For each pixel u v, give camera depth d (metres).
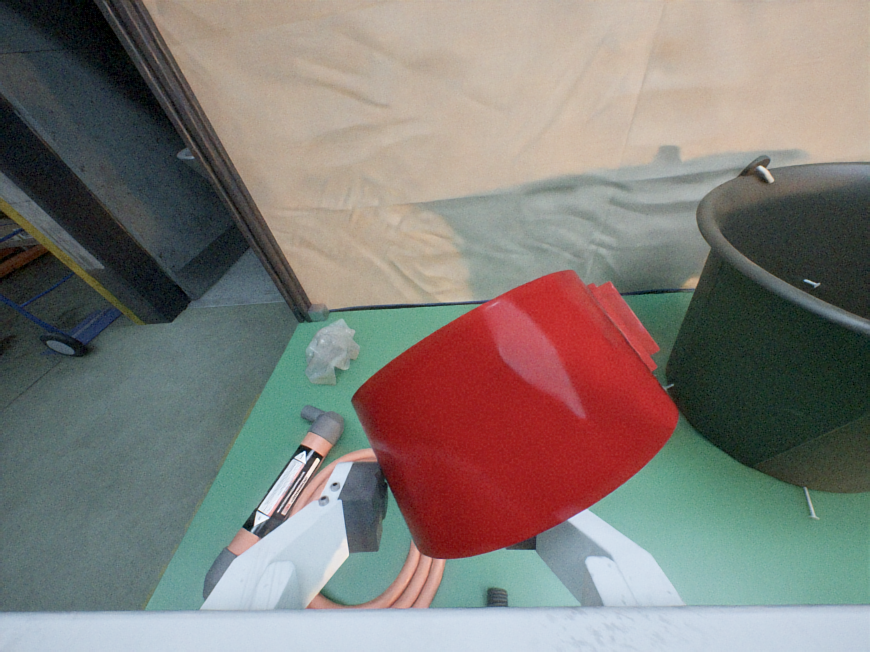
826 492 0.312
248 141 0.411
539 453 0.061
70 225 1.459
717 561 0.286
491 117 0.377
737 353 0.281
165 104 0.359
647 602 0.052
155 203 1.805
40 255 2.965
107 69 1.590
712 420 0.341
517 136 0.391
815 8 0.298
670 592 0.053
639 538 0.306
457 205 0.459
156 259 1.827
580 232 0.482
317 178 0.446
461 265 0.536
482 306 0.070
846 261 0.353
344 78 0.361
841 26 0.305
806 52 0.320
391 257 0.537
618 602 0.052
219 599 0.055
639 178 0.417
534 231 0.485
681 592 0.275
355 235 0.511
